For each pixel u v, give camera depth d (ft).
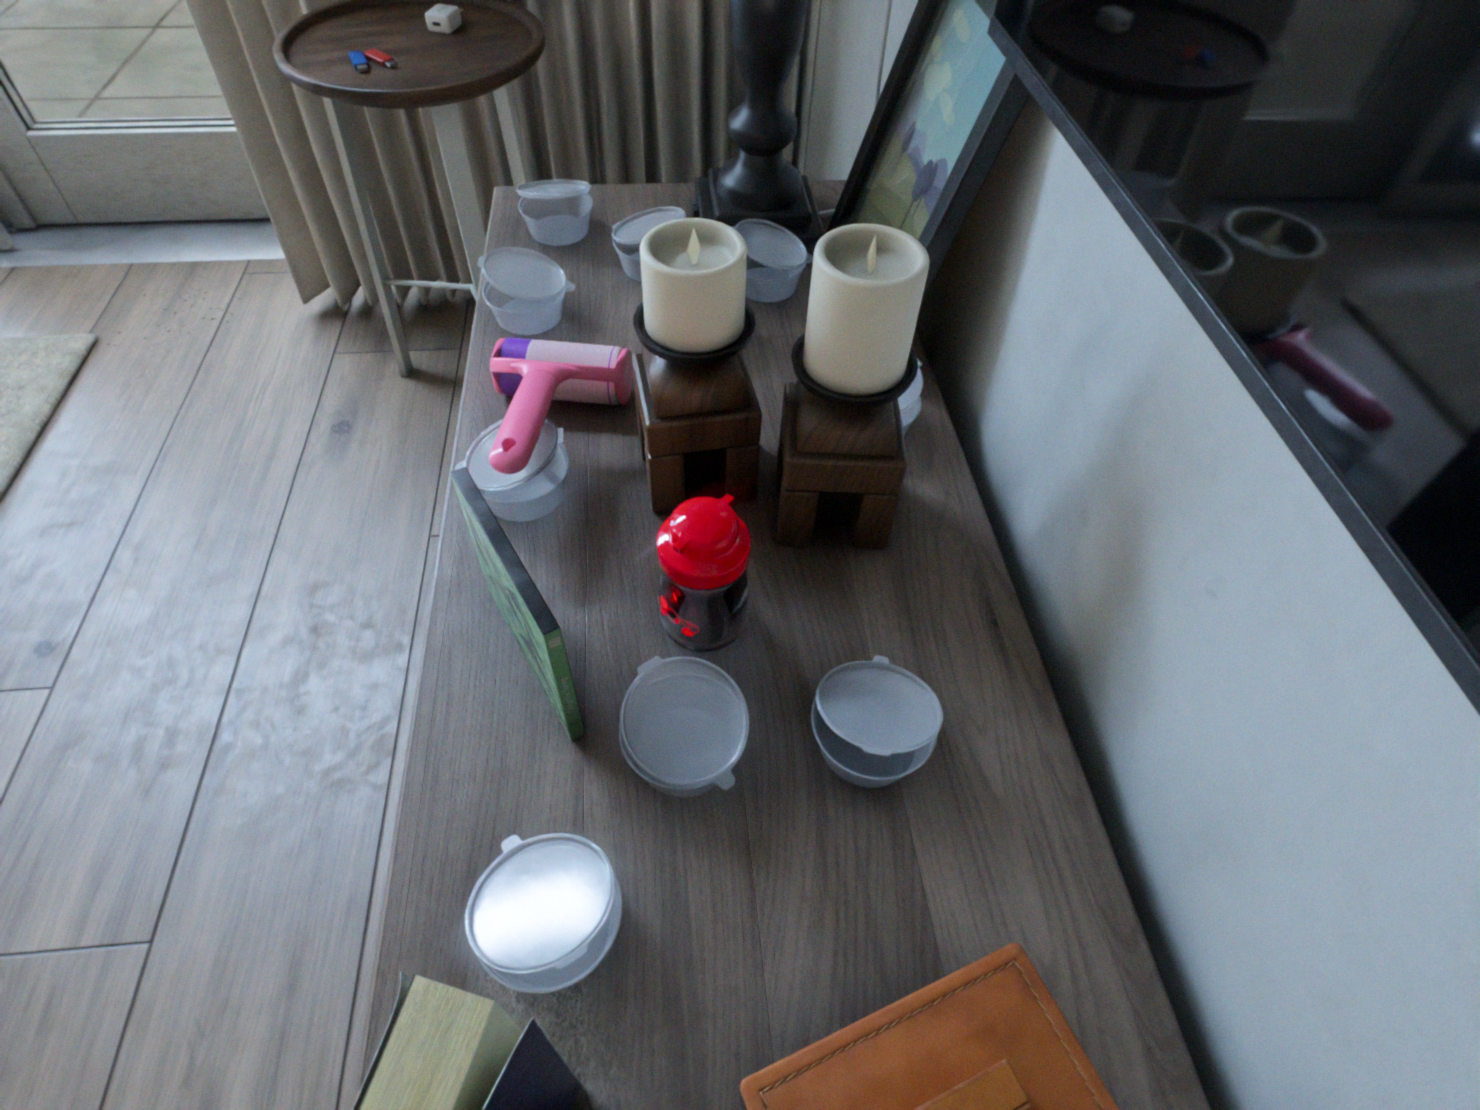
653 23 4.572
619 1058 1.449
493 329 2.701
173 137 5.835
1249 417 1.394
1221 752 1.516
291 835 3.497
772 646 1.986
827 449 1.946
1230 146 1.102
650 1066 1.443
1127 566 1.791
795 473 1.970
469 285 4.825
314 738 3.772
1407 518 0.873
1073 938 1.599
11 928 3.230
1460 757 1.050
